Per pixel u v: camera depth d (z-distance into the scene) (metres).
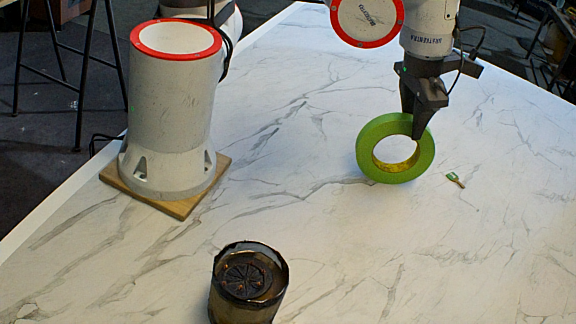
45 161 1.565
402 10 0.442
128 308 0.480
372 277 0.595
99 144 1.709
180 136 0.564
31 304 0.445
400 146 0.859
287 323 0.514
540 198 0.830
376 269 0.608
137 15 2.710
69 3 2.337
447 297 0.589
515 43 4.191
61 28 2.373
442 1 0.532
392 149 0.844
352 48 1.177
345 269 0.597
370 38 0.466
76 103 1.880
